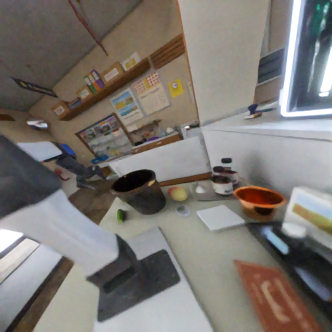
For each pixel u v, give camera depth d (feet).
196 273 0.712
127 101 6.528
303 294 0.513
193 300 0.598
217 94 1.962
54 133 9.215
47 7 3.449
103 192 7.528
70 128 8.576
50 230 0.451
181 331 0.524
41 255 3.337
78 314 0.733
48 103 7.645
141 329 0.571
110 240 0.662
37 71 5.478
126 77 5.438
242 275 0.571
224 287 0.617
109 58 5.487
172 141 5.979
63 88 6.822
